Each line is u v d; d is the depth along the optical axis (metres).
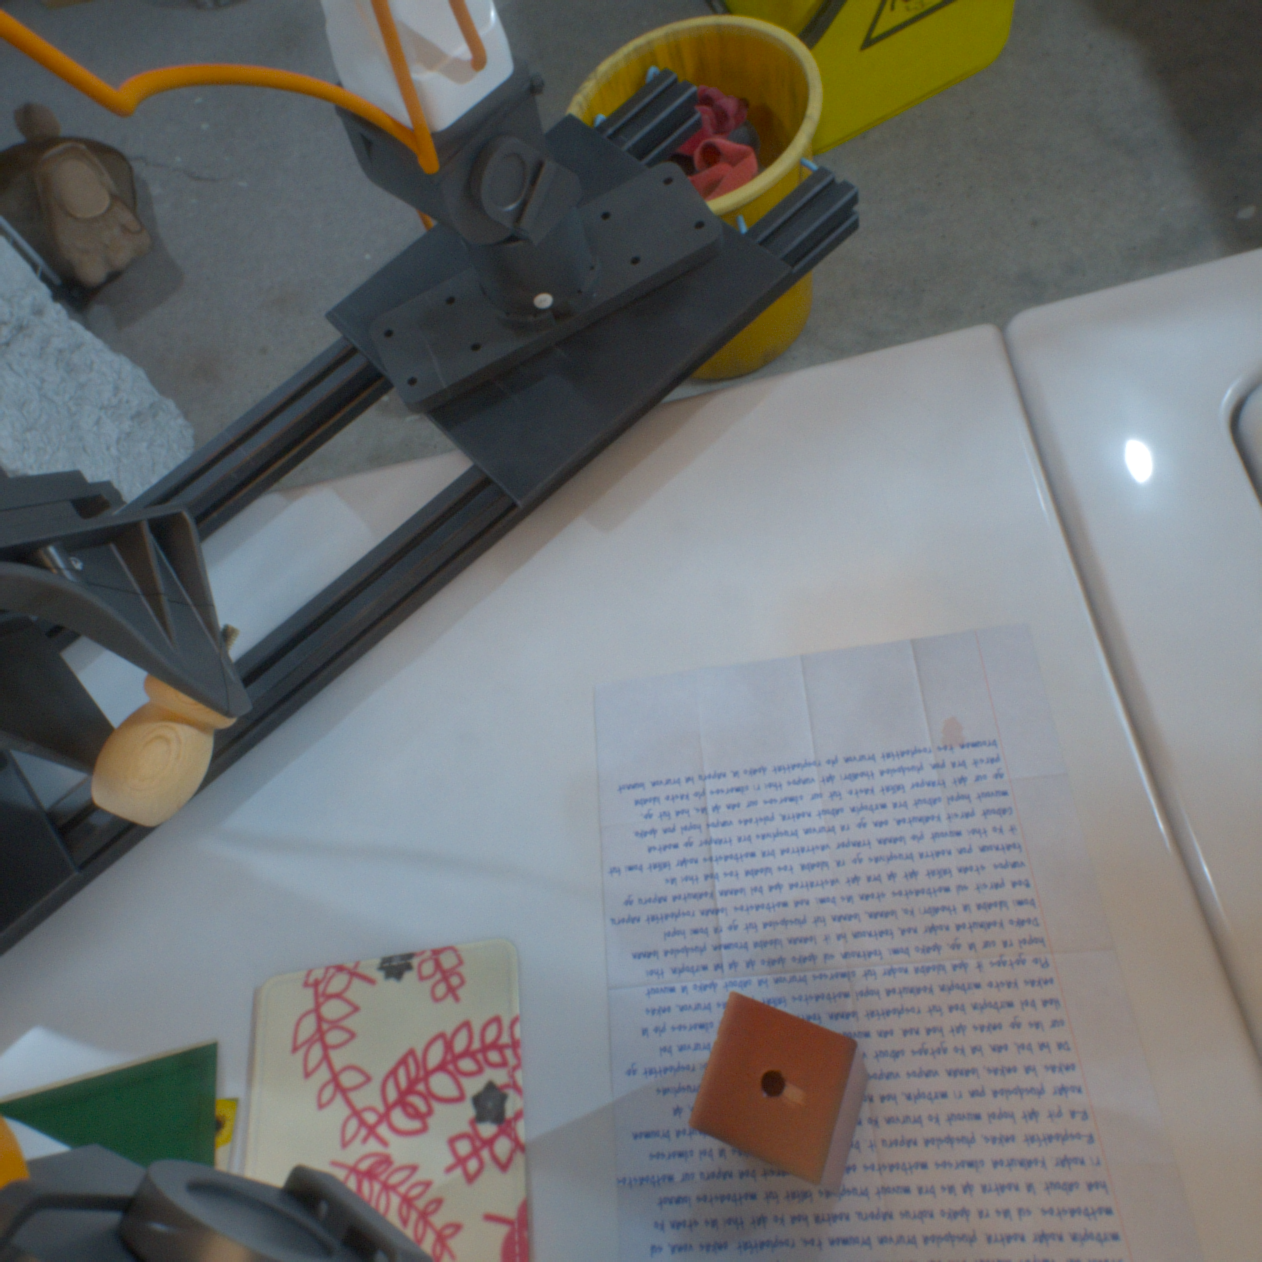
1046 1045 0.461
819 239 0.652
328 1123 0.511
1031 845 0.494
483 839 0.554
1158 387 0.571
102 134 2.410
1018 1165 0.446
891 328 1.755
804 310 1.751
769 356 1.755
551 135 0.704
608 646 0.584
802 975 0.492
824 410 0.616
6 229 2.041
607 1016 0.504
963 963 0.480
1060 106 1.860
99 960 0.574
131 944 0.573
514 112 0.520
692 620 0.579
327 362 0.675
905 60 1.841
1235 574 0.522
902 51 1.825
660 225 0.638
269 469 0.673
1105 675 0.520
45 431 1.582
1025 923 0.482
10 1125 0.188
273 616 0.642
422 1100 0.505
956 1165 0.451
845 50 1.780
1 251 1.583
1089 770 0.503
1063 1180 0.442
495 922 0.534
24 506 0.381
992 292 1.739
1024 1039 0.464
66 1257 0.147
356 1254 0.174
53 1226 0.154
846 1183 0.456
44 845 0.566
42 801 0.622
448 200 0.518
